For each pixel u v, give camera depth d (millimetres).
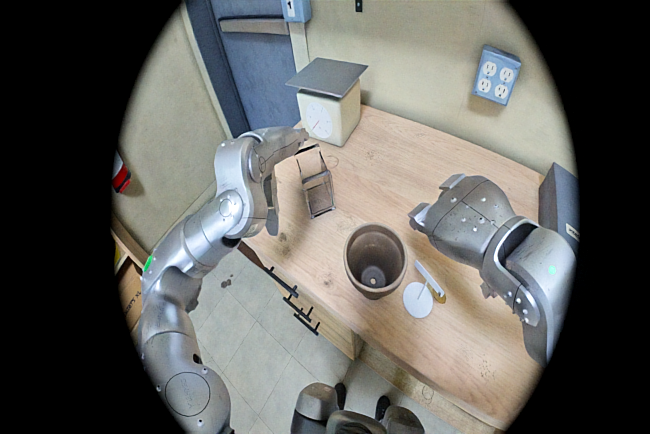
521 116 540
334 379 1071
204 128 1587
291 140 329
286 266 470
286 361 1128
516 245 182
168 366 143
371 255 436
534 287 126
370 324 395
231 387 1059
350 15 655
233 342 1188
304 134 400
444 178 581
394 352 367
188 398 129
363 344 1048
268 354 1150
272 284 1374
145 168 1274
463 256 198
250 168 242
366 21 640
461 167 601
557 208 399
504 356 342
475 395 317
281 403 1019
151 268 228
